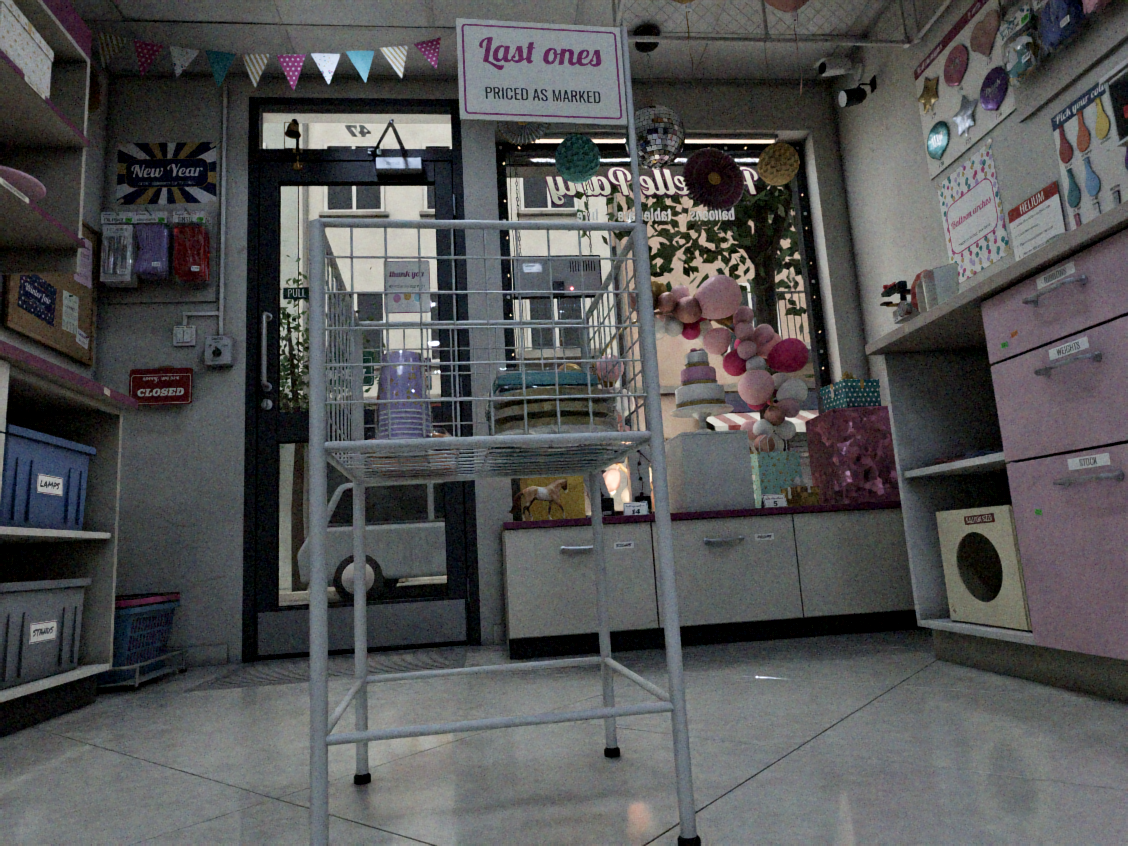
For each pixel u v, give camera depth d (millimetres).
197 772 1333
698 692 1774
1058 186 2215
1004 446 1653
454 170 3294
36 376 1874
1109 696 1473
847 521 2665
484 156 3322
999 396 1663
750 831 912
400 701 1886
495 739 1440
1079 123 2114
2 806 1202
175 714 1896
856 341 3356
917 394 2152
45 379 1912
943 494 2108
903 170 3005
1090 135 2084
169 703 2063
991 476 2132
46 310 2630
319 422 883
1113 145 2011
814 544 2638
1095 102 2059
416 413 1006
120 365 3000
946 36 2690
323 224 930
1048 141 2247
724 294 3069
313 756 820
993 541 1790
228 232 3141
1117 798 949
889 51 3070
